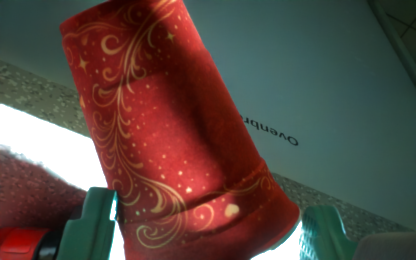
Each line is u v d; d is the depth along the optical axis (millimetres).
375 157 539
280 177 382
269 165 440
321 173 469
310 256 216
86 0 501
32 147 323
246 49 585
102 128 218
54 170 332
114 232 196
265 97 524
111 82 212
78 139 319
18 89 322
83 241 186
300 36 691
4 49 391
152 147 211
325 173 472
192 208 211
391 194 499
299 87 577
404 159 566
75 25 215
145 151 211
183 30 220
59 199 346
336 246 198
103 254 183
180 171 211
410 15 1254
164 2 216
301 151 480
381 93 676
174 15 218
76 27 215
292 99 548
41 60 402
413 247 66
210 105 218
